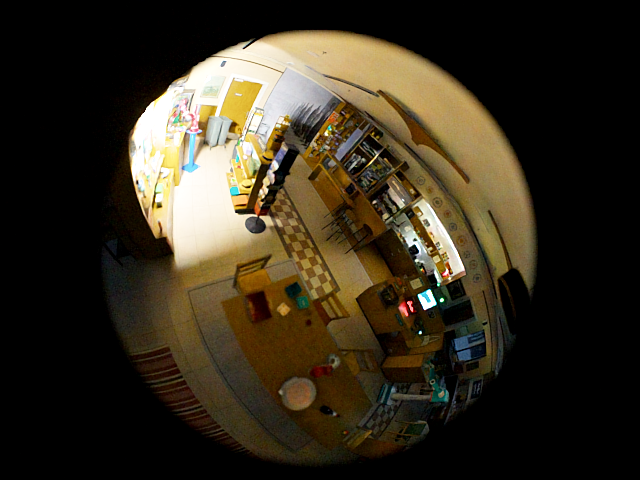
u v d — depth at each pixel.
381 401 1.803
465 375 2.643
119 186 0.349
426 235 3.976
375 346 2.669
